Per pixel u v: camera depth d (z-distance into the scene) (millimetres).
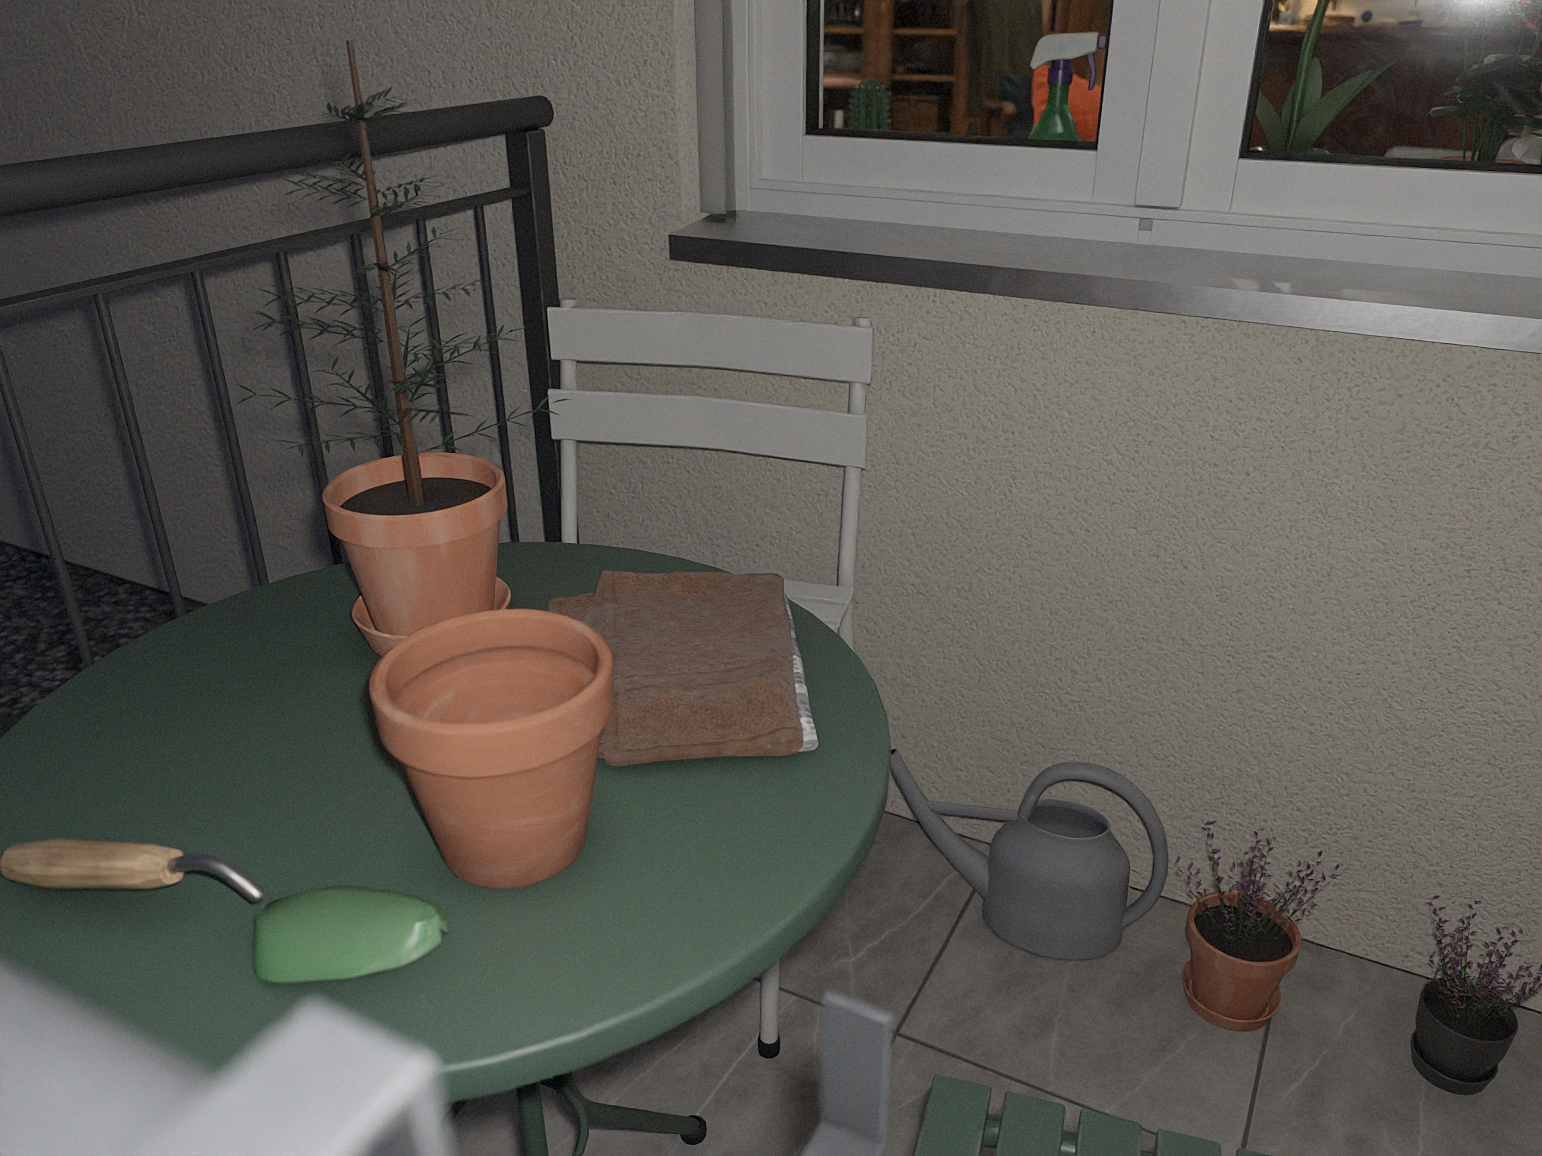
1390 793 1488
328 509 854
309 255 1982
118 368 1182
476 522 859
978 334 1499
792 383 1652
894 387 1582
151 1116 170
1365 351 1302
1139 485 1480
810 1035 1483
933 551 1654
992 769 1754
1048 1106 845
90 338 2346
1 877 683
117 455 2461
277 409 2173
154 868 635
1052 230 1514
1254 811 1585
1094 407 1467
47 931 644
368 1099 165
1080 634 1600
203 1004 597
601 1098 1402
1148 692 1587
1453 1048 1368
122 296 2249
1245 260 1394
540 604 977
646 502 1857
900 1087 1413
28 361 2475
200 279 1242
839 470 1672
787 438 1550
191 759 785
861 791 750
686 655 851
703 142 1622
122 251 2198
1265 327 1340
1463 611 1363
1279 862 1598
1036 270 1398
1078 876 1535
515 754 607
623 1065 1444
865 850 723
